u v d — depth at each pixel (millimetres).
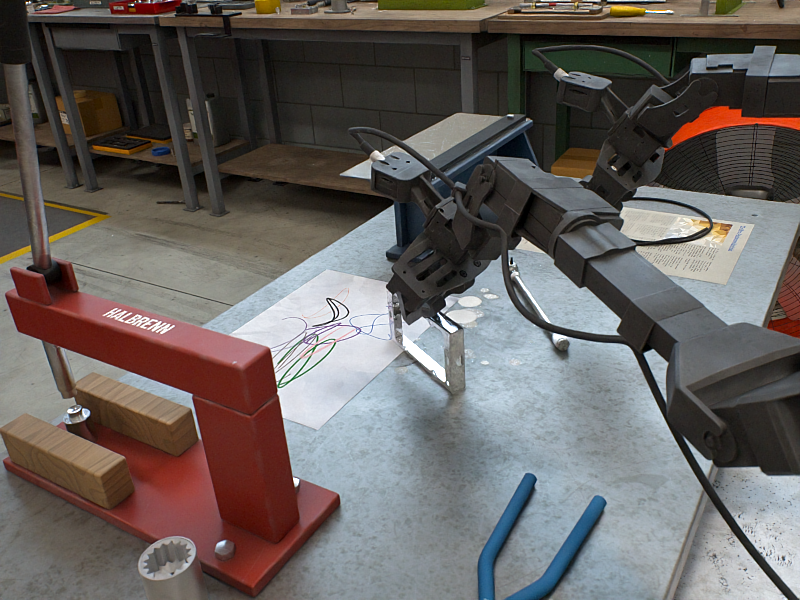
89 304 603
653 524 586
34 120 4535
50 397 2256
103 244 3320
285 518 580
